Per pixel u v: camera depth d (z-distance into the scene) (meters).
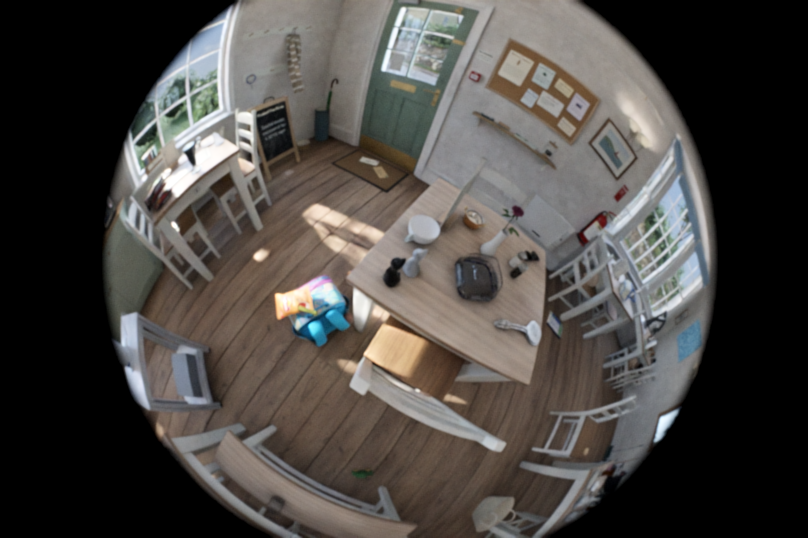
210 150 0.636
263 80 0.933
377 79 1.452
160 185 0.306
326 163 1.906
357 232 1.531
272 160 1.477
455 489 0.624
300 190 1.605
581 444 0.513
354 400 0.908
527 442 0.888
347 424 0.811
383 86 1.499
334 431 0.762
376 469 0.674
